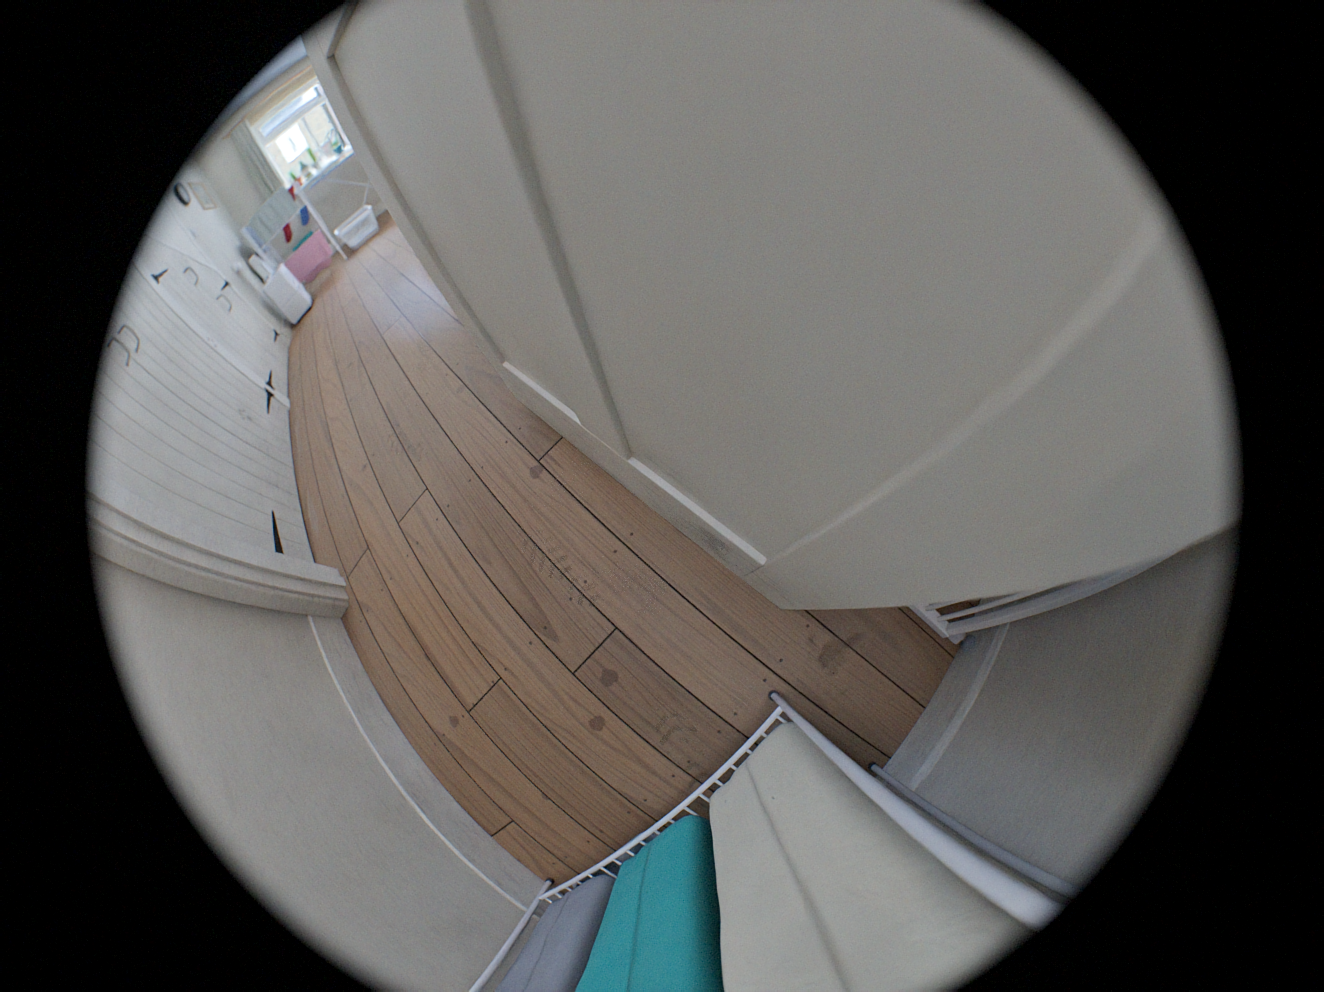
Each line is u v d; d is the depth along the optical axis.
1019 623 0.408
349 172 1.375
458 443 0.804
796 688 0.561
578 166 0.117
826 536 0.242
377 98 0.086
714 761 0.522
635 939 0.156
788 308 0.125
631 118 0.081
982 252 0.051
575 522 0.708
